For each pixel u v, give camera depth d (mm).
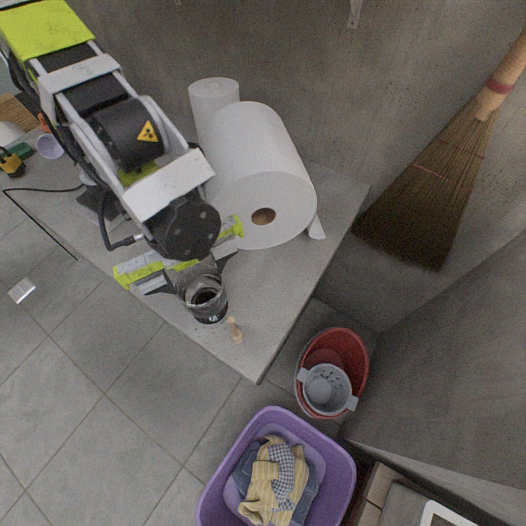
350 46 453
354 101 531
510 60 307
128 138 189
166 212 204
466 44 356
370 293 1040
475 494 428
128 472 910
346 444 983
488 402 380
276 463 854
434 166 479
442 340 638
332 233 569
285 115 653
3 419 980
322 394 966
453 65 387
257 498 821
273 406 893
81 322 1250
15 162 655
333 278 1114
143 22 646
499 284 514
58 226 575
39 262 1451
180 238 215
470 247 626
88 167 213
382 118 525
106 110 184
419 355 722
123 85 200
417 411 570
